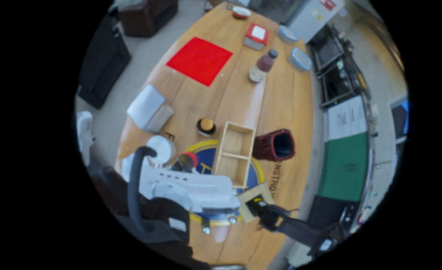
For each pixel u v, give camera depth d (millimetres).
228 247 263
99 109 687
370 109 1020
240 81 551
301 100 655
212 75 512
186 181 156
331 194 1001
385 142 720
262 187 412
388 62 712
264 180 438
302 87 698
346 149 1131
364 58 1374
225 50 585
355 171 838
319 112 1841
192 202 121
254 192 395
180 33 1426
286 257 691
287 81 663
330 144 1454
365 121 946
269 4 1787
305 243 104
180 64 477
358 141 977
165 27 1376
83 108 490
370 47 1144
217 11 710
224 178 193
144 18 834
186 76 472
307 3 1507
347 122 1264
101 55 423
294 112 604
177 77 456
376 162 775
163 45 1273
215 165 337
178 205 90
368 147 785
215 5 1261
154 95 280
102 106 722
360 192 595
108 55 540
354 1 703
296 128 576
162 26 1364
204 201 125
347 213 562
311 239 104
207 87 488
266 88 589
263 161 464
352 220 421
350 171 914
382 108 919
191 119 426
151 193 103
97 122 634
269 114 546
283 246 832
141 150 50
